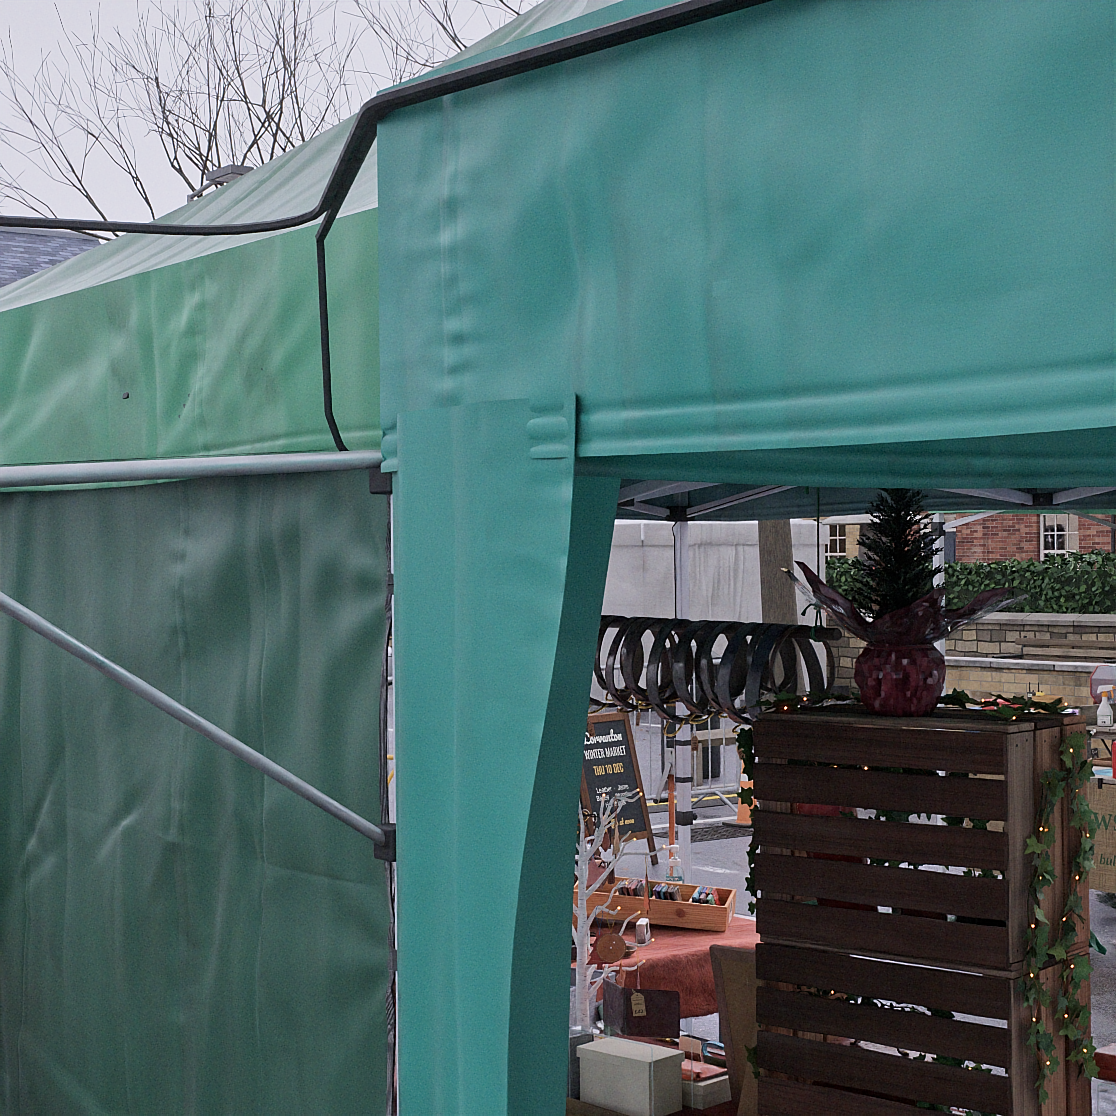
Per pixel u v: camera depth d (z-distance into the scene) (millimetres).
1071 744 3365
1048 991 3286
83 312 2981
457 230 1635
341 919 2427
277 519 2540
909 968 3341
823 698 3619
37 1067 3129
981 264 1205
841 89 1296
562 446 1540
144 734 2866
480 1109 1622
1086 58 1135
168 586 2787
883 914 3375
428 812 1675
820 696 3671
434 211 1664
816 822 3460
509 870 1574
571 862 1879
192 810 2726
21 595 3192
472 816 1614
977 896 3256
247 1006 2595
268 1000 2556
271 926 2559
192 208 4473
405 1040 1709
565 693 1873
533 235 1556
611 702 4406
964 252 1214
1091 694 13271
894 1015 3361
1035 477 2272
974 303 1214
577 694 1879
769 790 3525
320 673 2456
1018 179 1179
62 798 3089
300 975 2500
